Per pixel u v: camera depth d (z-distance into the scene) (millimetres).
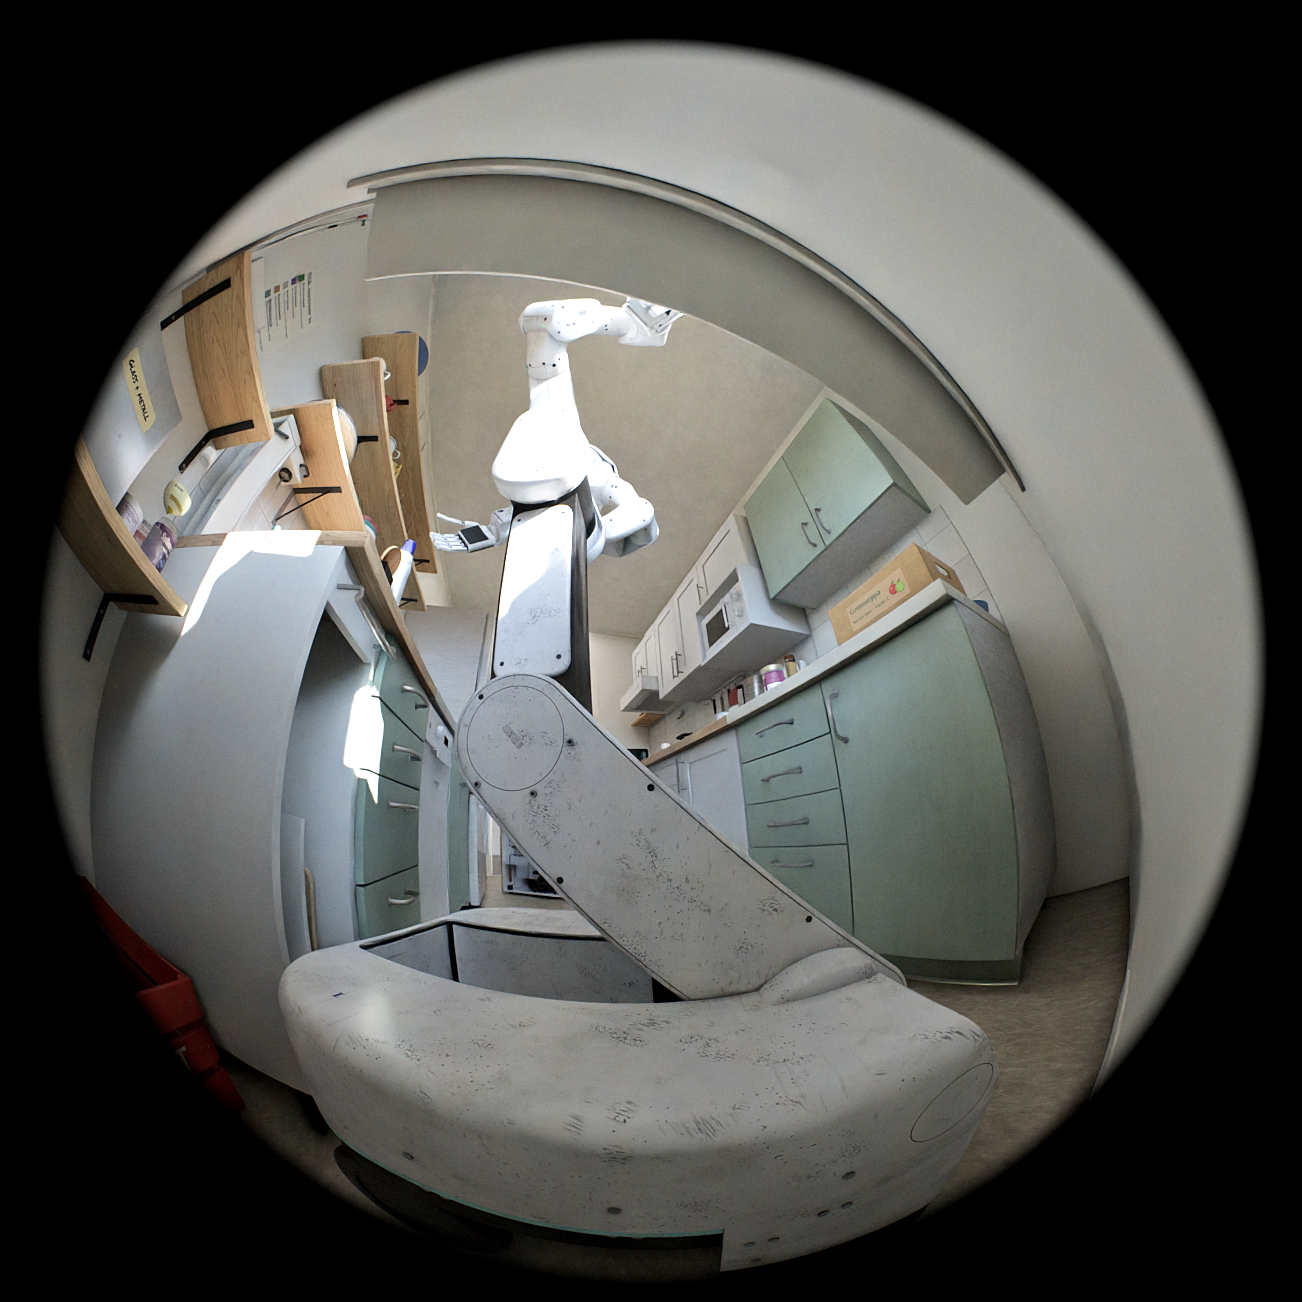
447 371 1336
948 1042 65
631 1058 126
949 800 526
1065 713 556
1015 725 515
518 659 382
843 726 844
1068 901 344
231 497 320
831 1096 66
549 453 463
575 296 1106
